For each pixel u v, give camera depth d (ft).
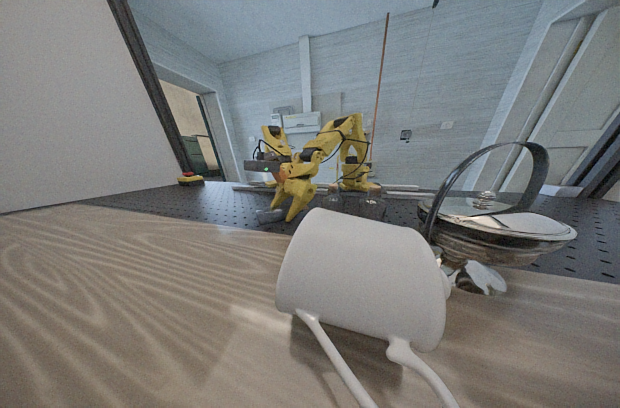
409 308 0.208
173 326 0.337
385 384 0.244
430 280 0.220
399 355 0.195
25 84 1.204
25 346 0.308
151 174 2.001
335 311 0.229
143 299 0.404
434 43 3.961
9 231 0.833
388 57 4.329
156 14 3.745
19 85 1.183
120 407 0.228
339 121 0.943
